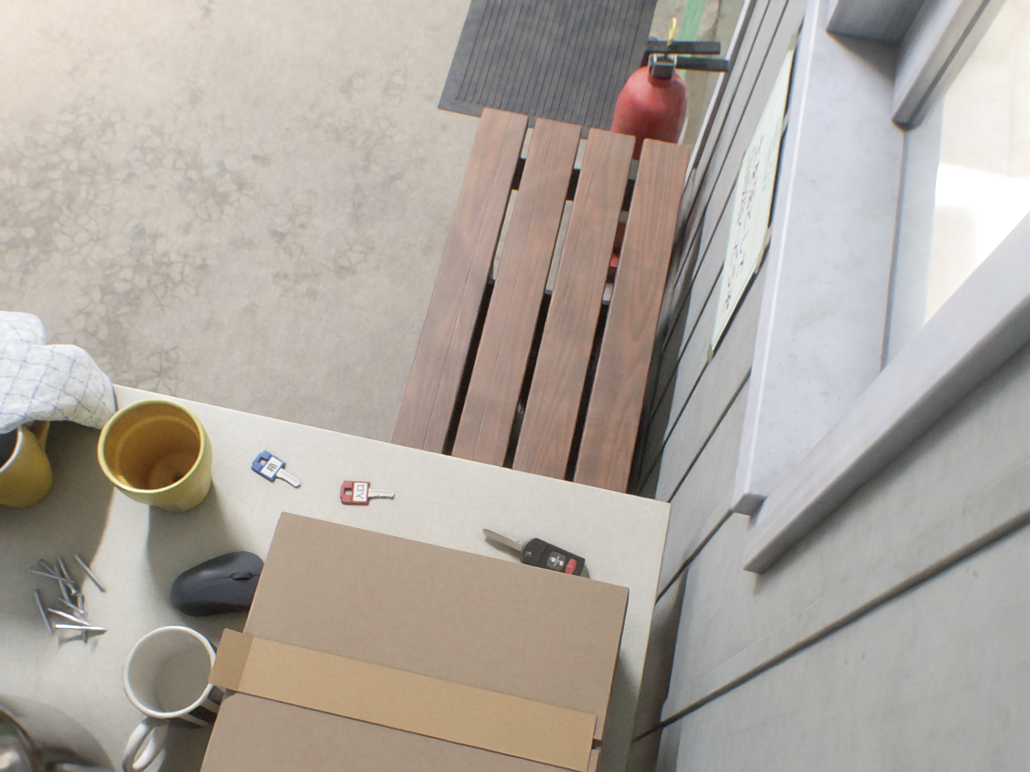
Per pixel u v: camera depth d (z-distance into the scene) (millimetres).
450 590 795
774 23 1212
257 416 996
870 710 442
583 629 785
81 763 759
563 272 1414
